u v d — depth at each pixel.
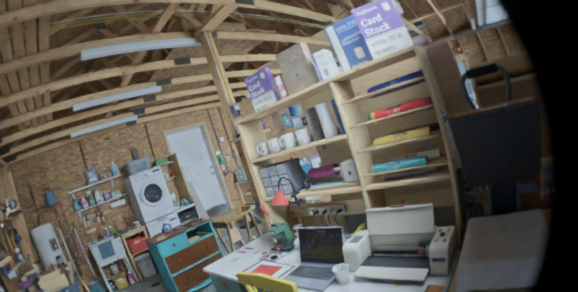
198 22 2.433
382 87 1.181
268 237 2.325
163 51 3.086
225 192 6.228
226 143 6.406
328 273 1.339
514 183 0.763
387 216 1.207
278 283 1.216
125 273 4.445
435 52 1.051
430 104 0.973
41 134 3.983
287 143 1.780
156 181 4.637
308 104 1.809
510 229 0.654
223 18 2.152
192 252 3.230
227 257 2.151
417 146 1.318
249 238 4.295
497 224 0.740
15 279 1.865
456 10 3.604
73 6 1.167
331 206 1.784
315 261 1.493
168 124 5.599
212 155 6.163
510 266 0.504
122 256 4.160
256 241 2.324
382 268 1.126
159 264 3.203
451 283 0.761
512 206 0.822
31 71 1.682
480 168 0.762
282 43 5.971
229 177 6.338
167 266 3.019
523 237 0.562
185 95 4.341
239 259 2.027
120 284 4.072
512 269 0.494
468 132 0.691
